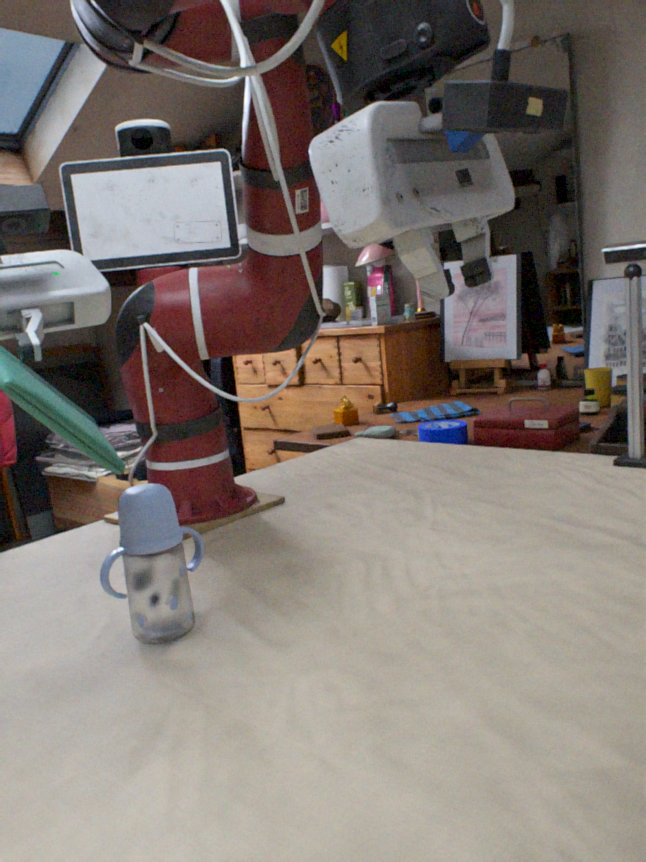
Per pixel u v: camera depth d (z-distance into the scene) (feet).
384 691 2.052
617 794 1.561
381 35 1.484
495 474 4.208
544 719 1.849
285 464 5.003
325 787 1.676
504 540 3.137
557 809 1.535
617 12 7.008
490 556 2.972
